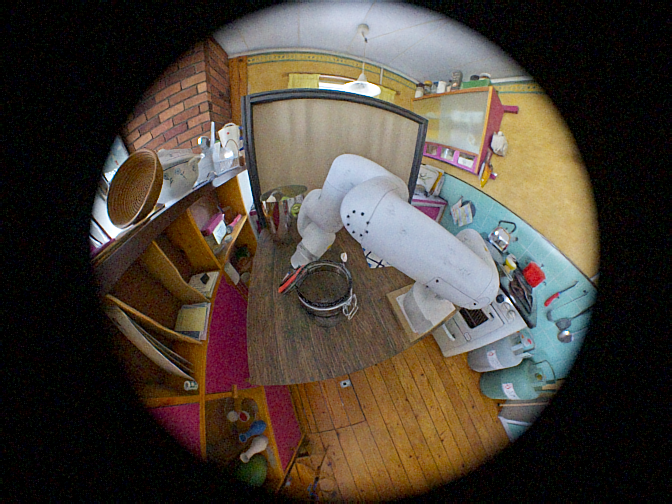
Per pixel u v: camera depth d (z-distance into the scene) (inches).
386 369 28.45
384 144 21.86
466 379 19.49
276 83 16.84
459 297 4.75
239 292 18.33
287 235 19.85
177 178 5.61
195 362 4.78
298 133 16.52
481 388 14.51
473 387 16.27
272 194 20.54
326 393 22.64
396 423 14.50
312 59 13.24
